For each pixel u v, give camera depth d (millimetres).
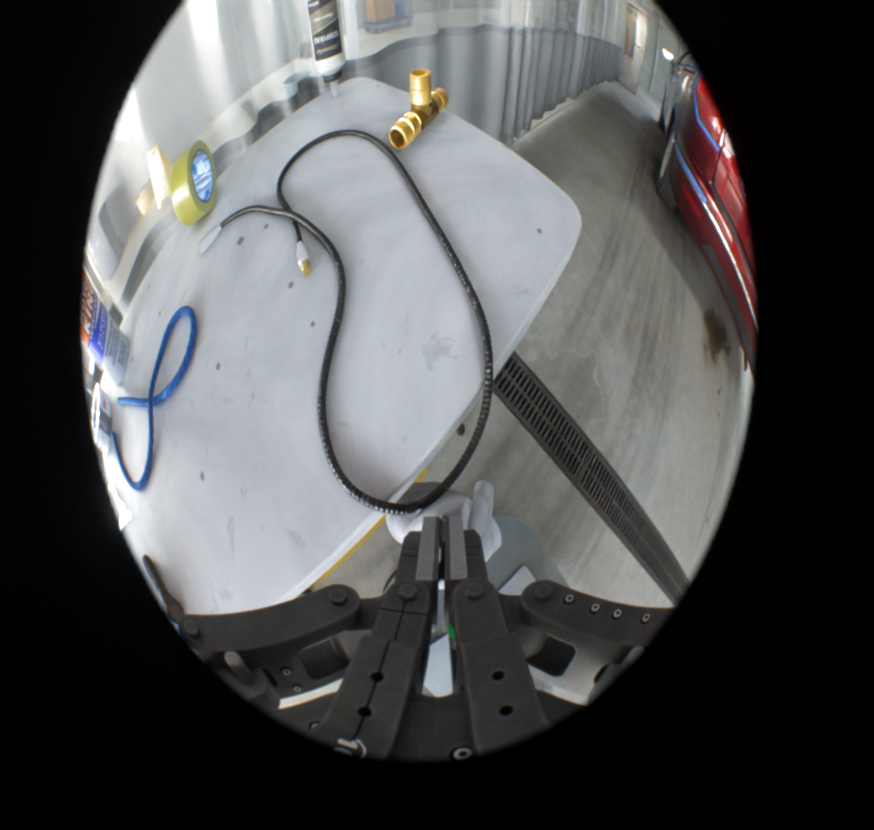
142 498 150
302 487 194
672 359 962
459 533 85
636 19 1848
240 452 202
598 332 1060
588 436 882
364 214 312
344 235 300
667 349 989
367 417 219
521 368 1018
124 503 127
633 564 597
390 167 348
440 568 87
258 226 320
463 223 301
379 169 347
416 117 345
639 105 2760
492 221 301
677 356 963
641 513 693
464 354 239
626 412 896
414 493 295
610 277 1182
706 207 699
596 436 877
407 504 191
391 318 255
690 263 1247
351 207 318
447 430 215
